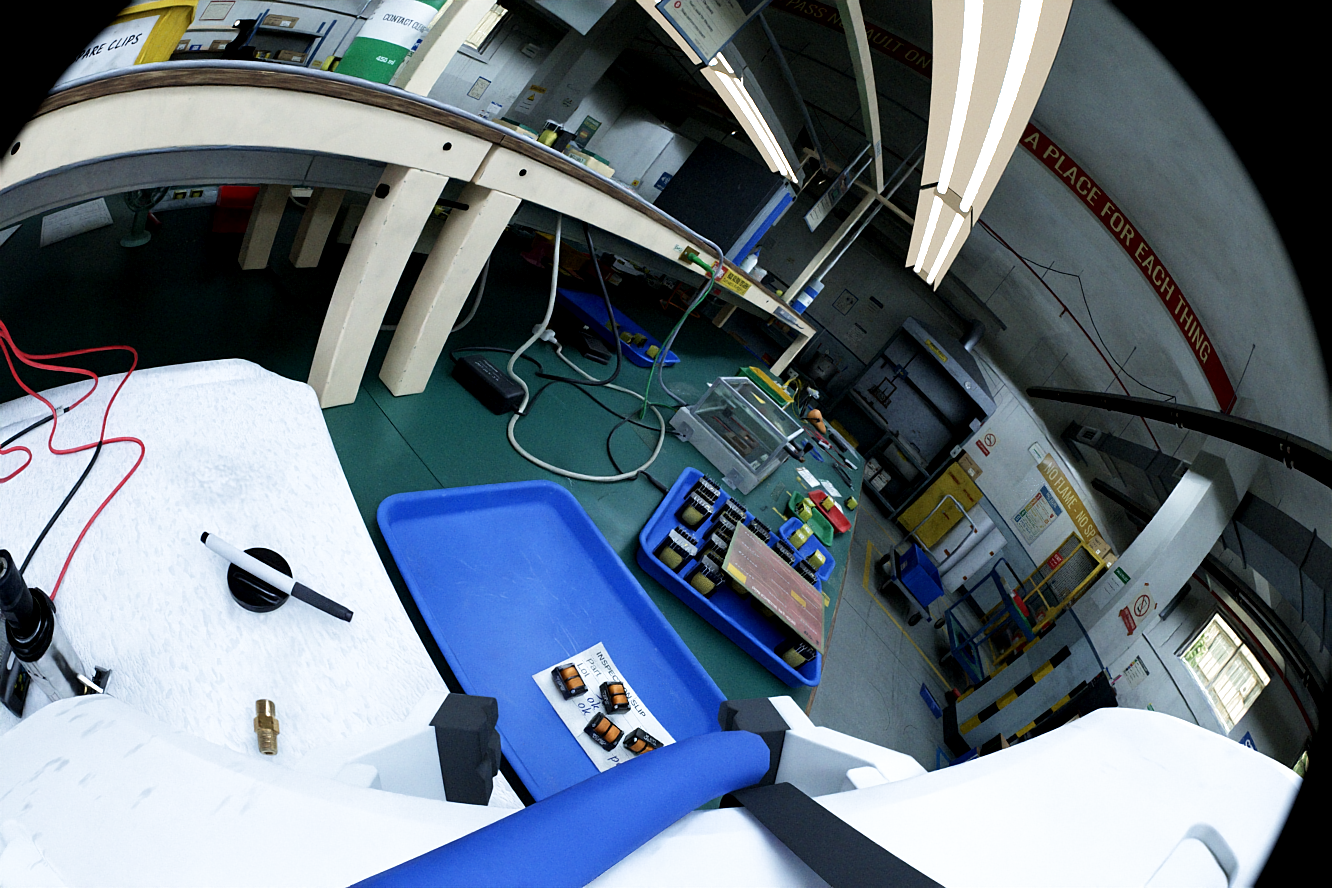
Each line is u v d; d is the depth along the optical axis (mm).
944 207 1071
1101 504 4257
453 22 299
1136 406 1783
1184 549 1311
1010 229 2748
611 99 5459
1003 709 2221
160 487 257
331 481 375
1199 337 971
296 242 611
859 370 5713
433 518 467
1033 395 4236
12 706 70
